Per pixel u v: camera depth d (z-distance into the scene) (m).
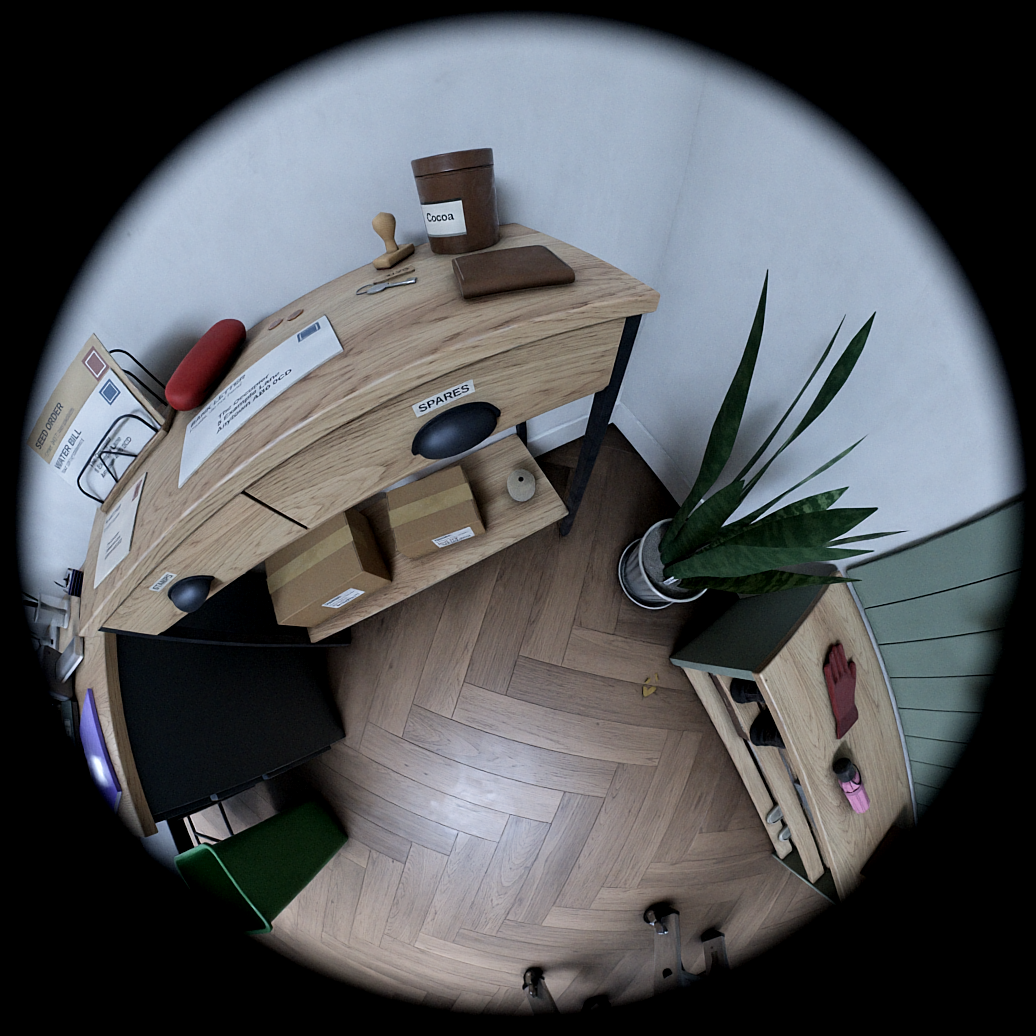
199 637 0.322
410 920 0.389
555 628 0.874
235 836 0.256
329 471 0.243
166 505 0.160
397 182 0.226
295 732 0.550
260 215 0.164
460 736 0.747
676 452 0.915
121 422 0.147
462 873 0.522
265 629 0.674
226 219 0.137
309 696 0.698
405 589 0.720
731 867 0.427
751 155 0.178
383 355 0.199
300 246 0.237
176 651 0.334
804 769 0.287
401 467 0.298
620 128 0.214
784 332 0.382
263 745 0.423
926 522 0.222
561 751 0.720
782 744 0.388
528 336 0.221
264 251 0.209
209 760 0.262
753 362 0.236
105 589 0.124
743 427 0.613
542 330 0.221
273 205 0.164
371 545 0.717
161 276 0.126
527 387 0.290
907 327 0.152
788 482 0.545
